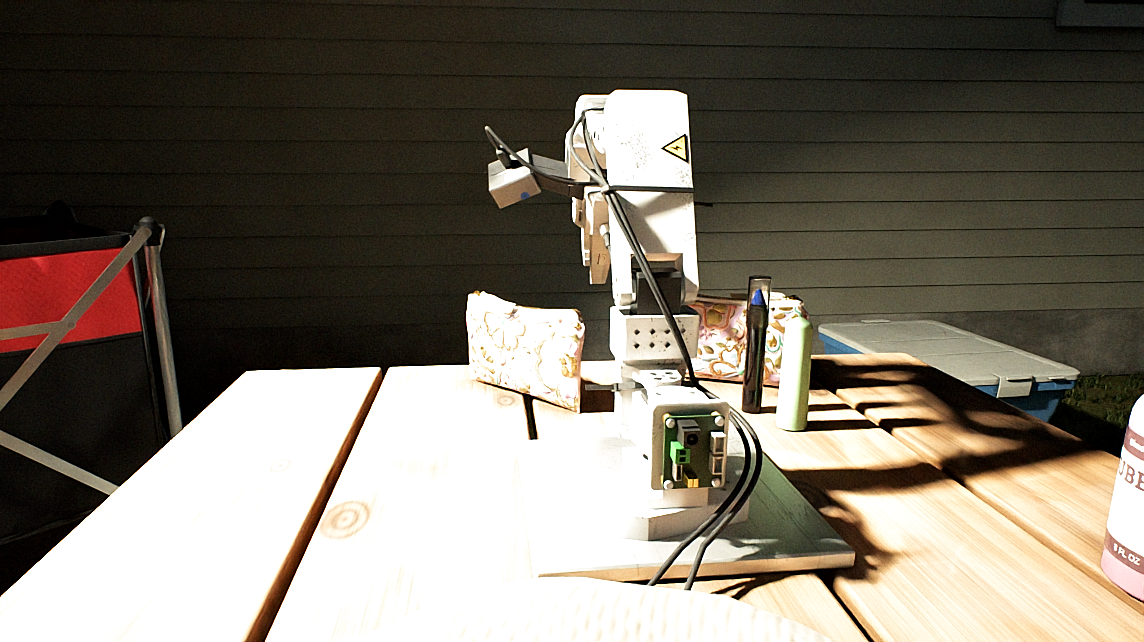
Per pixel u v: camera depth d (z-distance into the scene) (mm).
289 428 601
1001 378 1808
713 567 391
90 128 2541
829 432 595
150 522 451
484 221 2757
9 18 2436
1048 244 3017
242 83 2557
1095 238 3034
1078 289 3083
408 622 179
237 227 2670
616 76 2676
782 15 2691
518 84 2653
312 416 628
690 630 171
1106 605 371
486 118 2670
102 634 347
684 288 465
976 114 2856
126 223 2629
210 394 2811
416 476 514
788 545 405
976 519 456
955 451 558
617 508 415
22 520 1213
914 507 471
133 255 1230
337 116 2616
